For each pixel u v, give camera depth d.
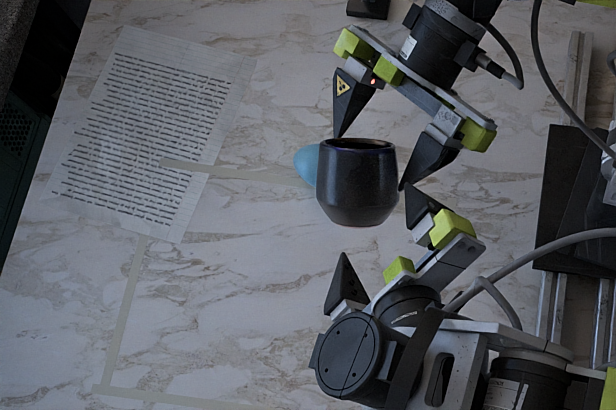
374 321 0.396
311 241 0.853
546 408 0.394
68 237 0.859
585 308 0.826
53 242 0.857
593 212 0.788
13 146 1.188
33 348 0.822
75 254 0.853
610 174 0.706
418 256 0.846
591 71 0.911
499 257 0.845
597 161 0.827
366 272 0.842
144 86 0.913
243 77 0.915
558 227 0.815
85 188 0.875
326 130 0.893
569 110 0.625
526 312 0.826
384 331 0.395
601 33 0.926
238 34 0.932
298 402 0.801
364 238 0.853
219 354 0.817
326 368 0.407
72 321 0.830
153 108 0.904
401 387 0.378
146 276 0.844
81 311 0.833
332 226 0.858
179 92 0.910
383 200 0.566
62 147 0.891
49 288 0.841
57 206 0.869
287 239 0.854
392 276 0.491
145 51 0.927
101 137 0.894
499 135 0.888
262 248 0.851
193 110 0.903
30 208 0.869
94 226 0.862
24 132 1.211
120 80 0.916
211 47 0.927
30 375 0.813
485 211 0.861
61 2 1.367
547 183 0.830
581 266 0.802
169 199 0.870
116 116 0.902
